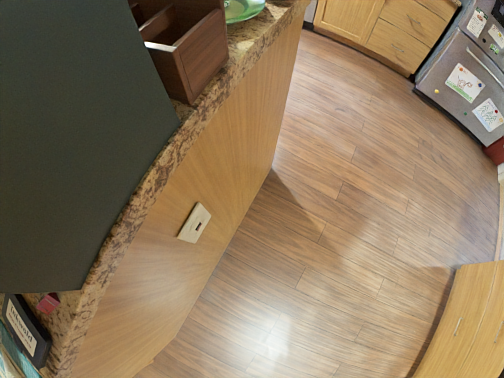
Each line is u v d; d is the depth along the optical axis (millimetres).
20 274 92
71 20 65
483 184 1154
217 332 946
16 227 84
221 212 584
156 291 378
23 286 95
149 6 194
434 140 1260
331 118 1292
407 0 844
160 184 229
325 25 1414
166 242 322
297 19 352
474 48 681
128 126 151
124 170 170
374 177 1175
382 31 1184
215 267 1044
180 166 255
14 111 62
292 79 1389
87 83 98
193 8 183
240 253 1064
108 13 82
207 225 511
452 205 1113
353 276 1016
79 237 146
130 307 290
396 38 1161
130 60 118
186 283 598
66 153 107
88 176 134
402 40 1142
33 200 93
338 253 1054
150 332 465
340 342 913
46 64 67
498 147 1069
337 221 1104
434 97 1234
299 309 976
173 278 448
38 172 91
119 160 159
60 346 145
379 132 1267
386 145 1239
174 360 892
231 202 644
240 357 904
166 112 186
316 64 1441
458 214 1092
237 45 255
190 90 208
